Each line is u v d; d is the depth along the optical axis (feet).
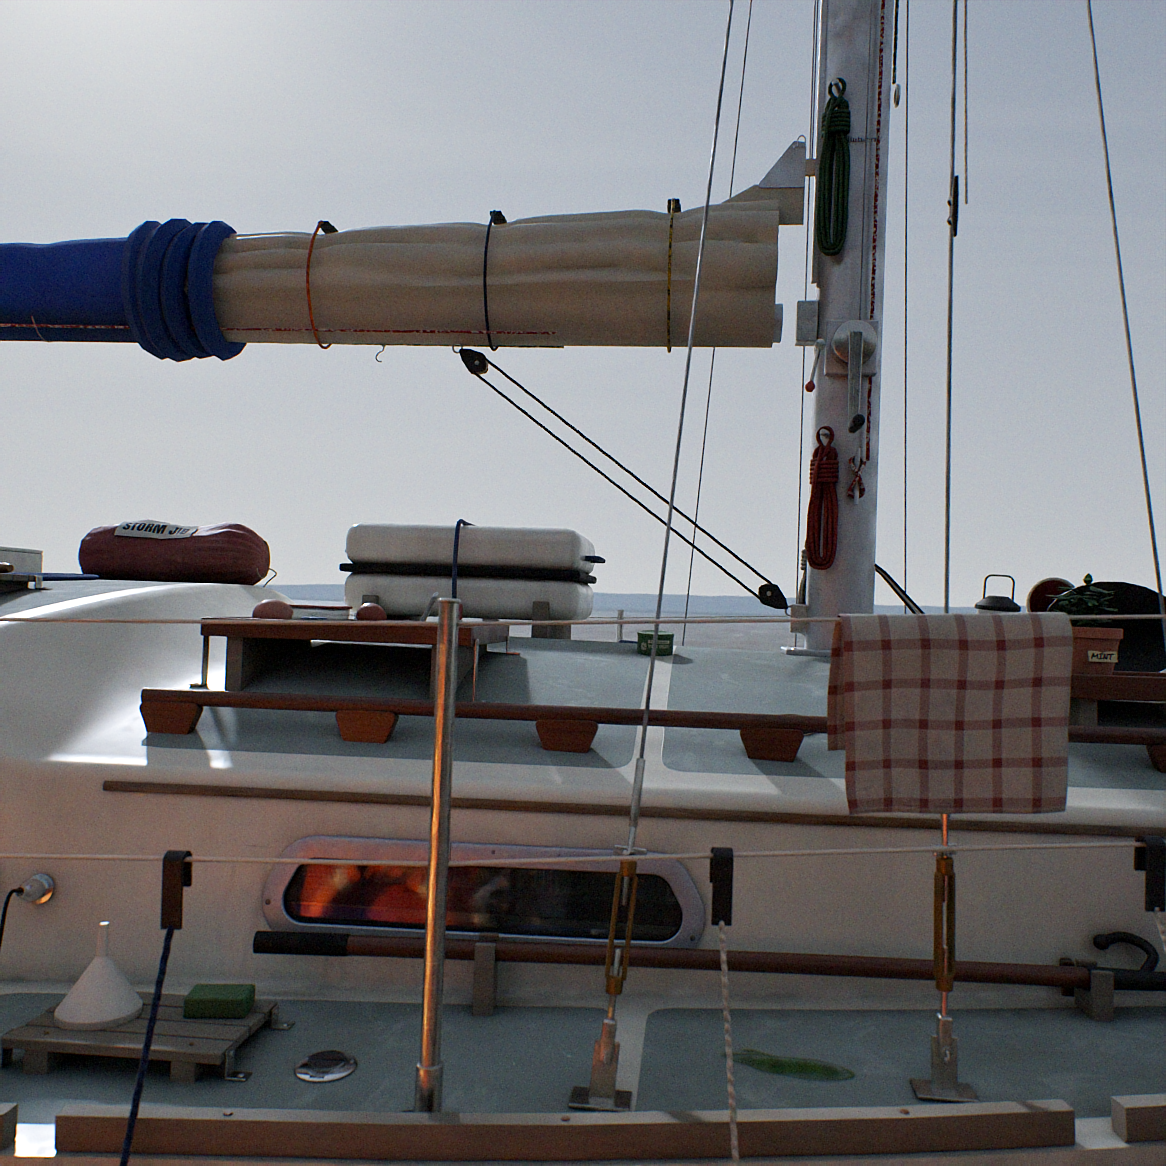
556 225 8.357
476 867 5.552
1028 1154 4.010
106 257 8.741
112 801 5.705
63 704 6.266
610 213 8.434
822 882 5.463
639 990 5.375
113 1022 4.734
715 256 8.098
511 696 6.609
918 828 5.518
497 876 5.538
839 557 8.152
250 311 8.688
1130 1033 4.962
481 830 5.556
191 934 5.548
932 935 5.422
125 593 7.492
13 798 5.746
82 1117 4.003
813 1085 4.480
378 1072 4.581
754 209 8.283
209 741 6.011
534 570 8.774
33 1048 4.573
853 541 8.148
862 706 4.307
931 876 5.476
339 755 5.881
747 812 5.515
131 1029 4.709
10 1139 4.067
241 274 8.580
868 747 4.299
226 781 5.690
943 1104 4.098
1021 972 5.159
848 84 8.271
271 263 8.579
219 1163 3.951
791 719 5.912
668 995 5.354
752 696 6.722
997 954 5.417
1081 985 5.156
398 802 5.591
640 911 5.483
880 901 5.447
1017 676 4.375
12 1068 4.628
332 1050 4.704
